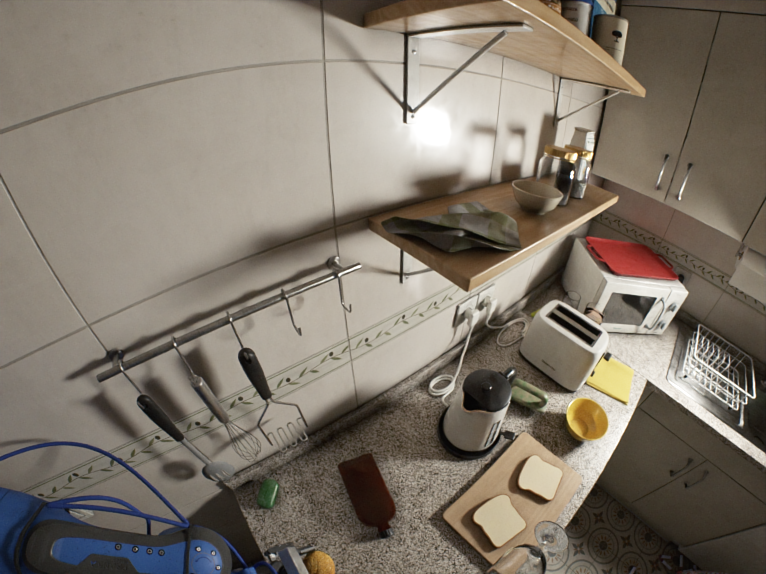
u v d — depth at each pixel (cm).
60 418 27.9
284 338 51.2
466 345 91.1
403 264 60.2
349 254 51.1
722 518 63.0
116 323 30.3
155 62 20.0
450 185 57.6
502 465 67.0
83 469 33.1
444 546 52.7
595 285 98.9
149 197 27.0
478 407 80.3
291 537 53.5
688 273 100.8
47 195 18.7
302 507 59.9
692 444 74.1
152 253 30.3
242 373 48.8
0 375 20.1
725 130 53.9
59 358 25.7
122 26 16.0
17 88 12.6
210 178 30.9
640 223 115.6
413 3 23.5
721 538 62.6
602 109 87.1
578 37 25.0
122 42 16.8
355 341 63.9
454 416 67.9
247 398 52.3
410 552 51.9
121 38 16.5
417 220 46.1
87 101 17.6
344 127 38.3
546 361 88.3
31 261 19.8
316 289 50.4
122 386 34.0
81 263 24.3
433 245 41.7
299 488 63.8
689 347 95.2
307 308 51.2
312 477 66.5
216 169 30.8
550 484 59.9
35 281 20.8
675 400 76.1
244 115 29.5
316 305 52.2
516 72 51.5
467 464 69.5
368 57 34.0
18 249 18.3
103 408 32.8
